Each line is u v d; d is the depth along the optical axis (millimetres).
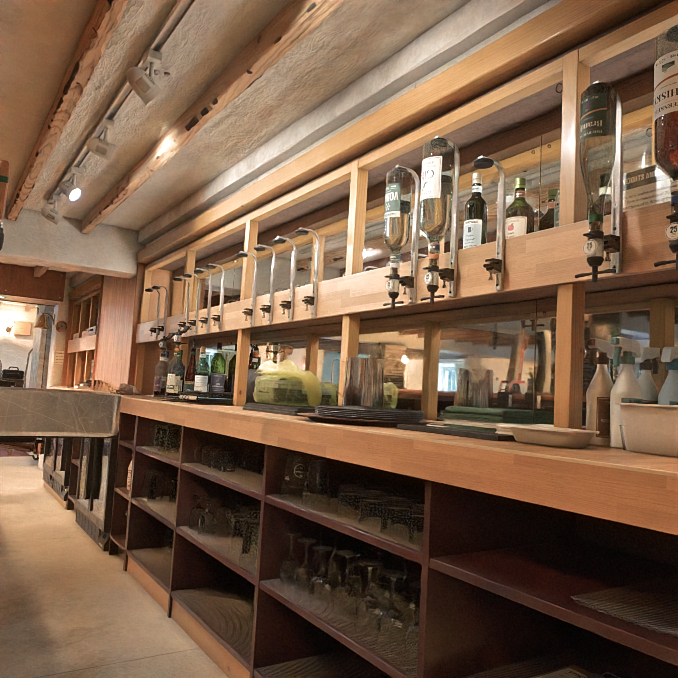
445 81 1870
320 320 2714
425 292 1913
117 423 698
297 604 1888
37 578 3232
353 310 2239
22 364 10204
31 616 2715
